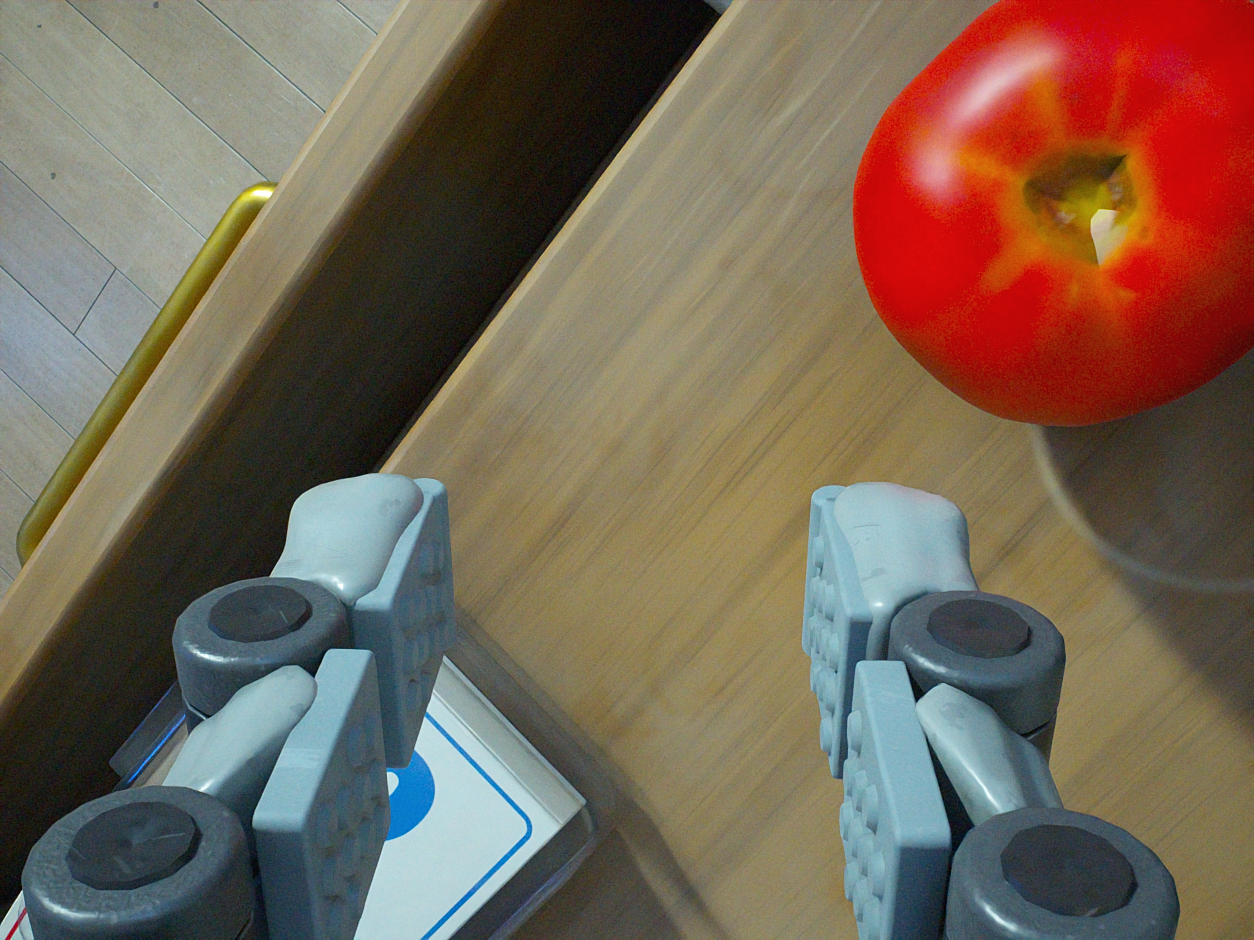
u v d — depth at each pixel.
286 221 0.295
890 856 0.091
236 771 0.095
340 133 0.289
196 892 0.084
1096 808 0.251
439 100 0.285
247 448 0.336
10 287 1.273
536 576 0.278
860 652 0.114
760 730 0.268
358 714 0.103
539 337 0.270
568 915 0.286
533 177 0.356
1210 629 0.241
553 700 0.280
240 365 0.304
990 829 0.089
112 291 1.241
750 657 0.267
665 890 0.279
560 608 0.277
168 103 1.197
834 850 0.267
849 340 0.252
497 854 0.268
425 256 0.338
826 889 0.269
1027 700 0.104
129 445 0.315
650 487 0.268
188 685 0.108
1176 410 0.238
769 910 0.273
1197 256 0.183
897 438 0.252
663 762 0.275
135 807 0.090
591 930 0.285
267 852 0.092
